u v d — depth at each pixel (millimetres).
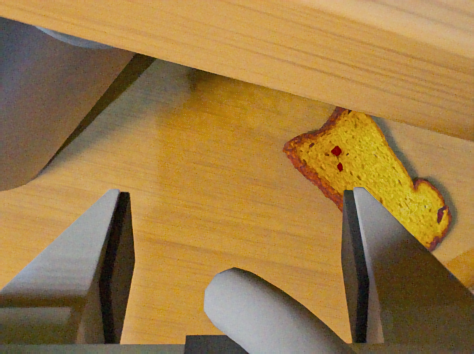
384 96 114
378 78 110
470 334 141
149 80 548
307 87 114
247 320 121
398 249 172
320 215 569
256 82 114
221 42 105
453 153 620
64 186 511
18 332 143
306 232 562
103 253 176
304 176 570
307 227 563
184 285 523
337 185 568
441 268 165
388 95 114
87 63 342
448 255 597
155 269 519
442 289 159
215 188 546
